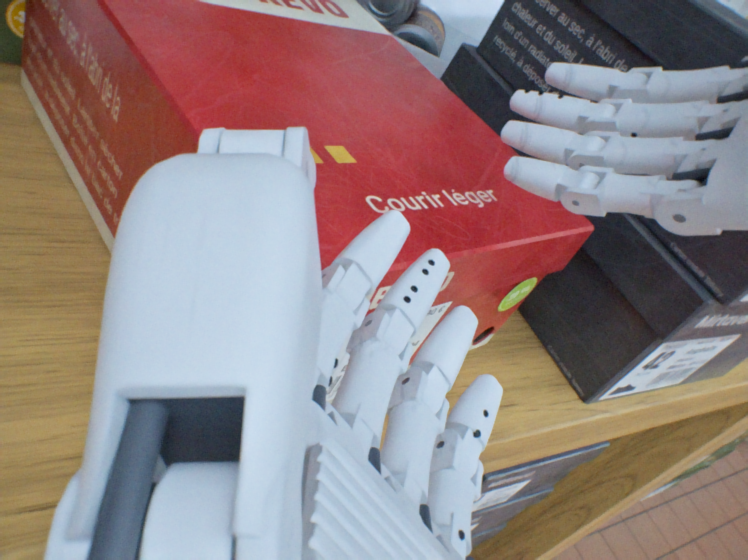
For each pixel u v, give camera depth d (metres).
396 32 0.724
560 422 0.433
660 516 1.609
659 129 0.223
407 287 0.177
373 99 0.375
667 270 0.400
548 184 0.223
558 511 1.046
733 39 0.370
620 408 0.477
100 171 0.347
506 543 1.147
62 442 0.271
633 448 0.928
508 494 0.831
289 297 0.053
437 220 0.300
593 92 0.252
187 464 0.050
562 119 0.247
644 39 0.415
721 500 1.773
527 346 0.482
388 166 0.319
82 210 0.376
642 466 0.916
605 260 0.437
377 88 0.390
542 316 0.491
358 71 0.397
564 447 0.483
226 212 0.055
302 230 0.057
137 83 0.293
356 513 0.085
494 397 0.186
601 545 1.445
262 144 0.079
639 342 0.421
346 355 0.305
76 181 0.381
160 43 0.305
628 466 0.935
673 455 0.876
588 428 0.467
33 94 0.416
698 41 0.386
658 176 0.201
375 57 0.429
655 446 0.899
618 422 0.495
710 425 0.832
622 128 0.232
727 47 0.372
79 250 0.353
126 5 0.318
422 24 0.728
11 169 0.375
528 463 0.750
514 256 0.331
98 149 0.343
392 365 0.157
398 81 0.415
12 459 0.257
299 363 0.053
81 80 0.345
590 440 0.503
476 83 0.545
